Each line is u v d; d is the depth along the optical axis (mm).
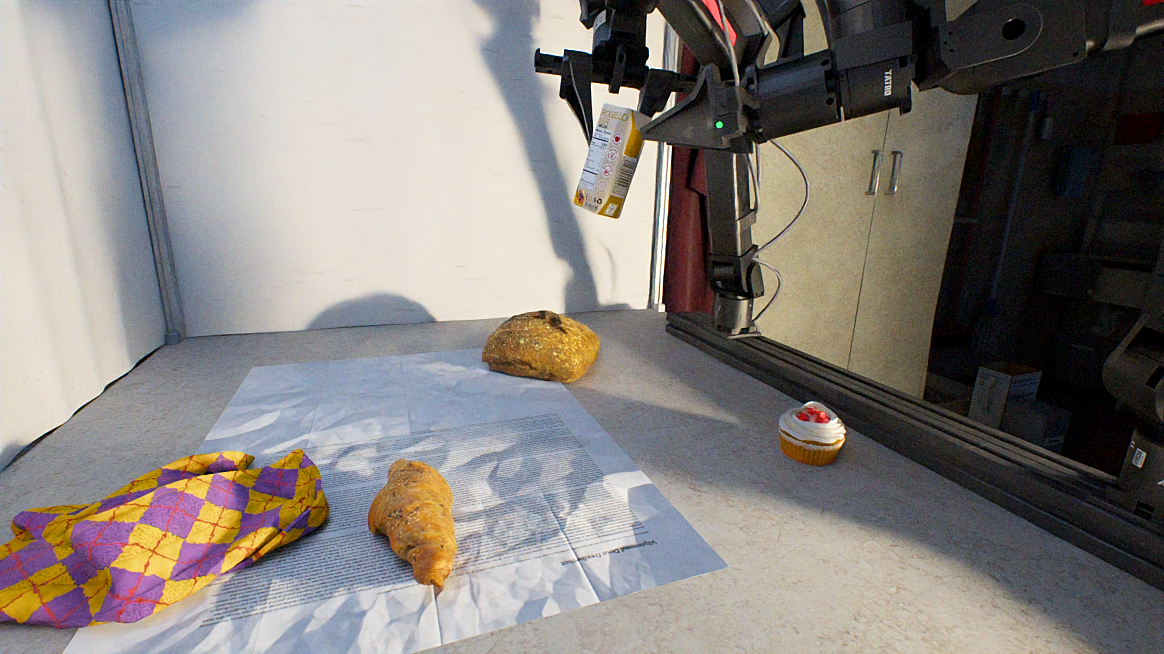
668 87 539
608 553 415
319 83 923
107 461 530
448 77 993
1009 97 2569
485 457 556
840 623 354
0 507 453
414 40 956
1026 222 2834
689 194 1643
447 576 368
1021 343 3078
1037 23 341
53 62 644
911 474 545
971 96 1766
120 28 797
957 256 2719
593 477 523
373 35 934
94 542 344
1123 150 2827
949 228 1883
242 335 964
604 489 503
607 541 429
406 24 945
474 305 1114
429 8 954
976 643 341
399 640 332
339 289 1017
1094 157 2891
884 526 458
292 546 414
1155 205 2722
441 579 364
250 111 895
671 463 554
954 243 2688
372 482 504
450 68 990
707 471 540
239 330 973
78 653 317
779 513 473
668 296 1706
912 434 568
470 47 991
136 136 833
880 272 1823
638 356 903
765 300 1685
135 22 818
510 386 753
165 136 866
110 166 770
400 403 686
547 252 1141
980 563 415
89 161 706
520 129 1062
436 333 1009
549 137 1083
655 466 547
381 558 403
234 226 930
